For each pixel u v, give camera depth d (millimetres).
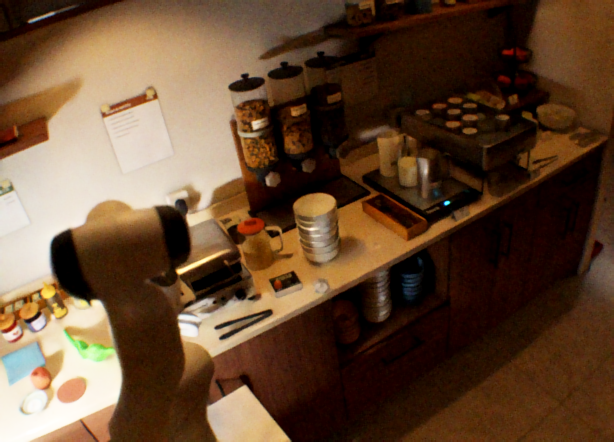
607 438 1666
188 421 881
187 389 830
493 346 2217
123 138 1589
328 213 1442
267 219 1811
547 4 1993
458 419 1924
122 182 1660
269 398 1584
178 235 683
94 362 1337
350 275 1504
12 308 1550
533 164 1889
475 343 2255
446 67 2179
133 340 642
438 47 2102
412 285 1815
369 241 1634
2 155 1219
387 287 1750
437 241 1790
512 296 2161
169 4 1467
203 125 1723
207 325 1411
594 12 1789
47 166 1496
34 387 1272
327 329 1570
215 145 1782
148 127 1618
